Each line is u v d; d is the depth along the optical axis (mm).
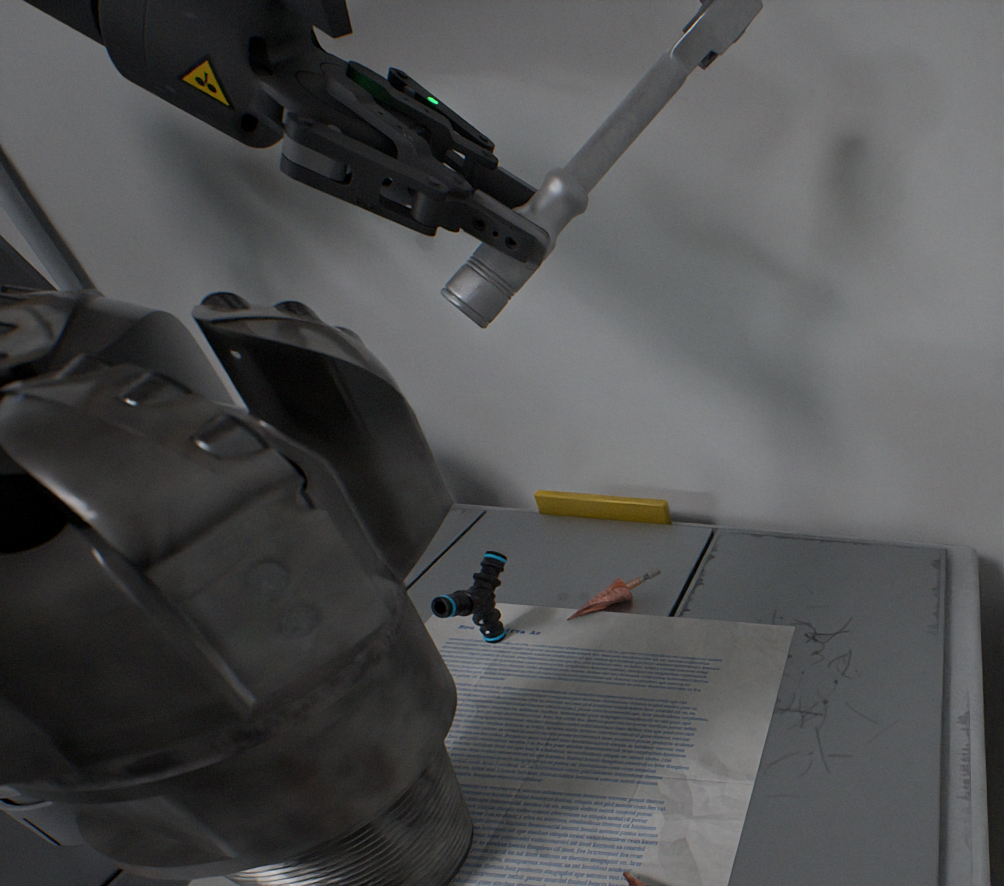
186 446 192
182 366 276
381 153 313
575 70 516
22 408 185
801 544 681
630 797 447
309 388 256
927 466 708
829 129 527
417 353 673
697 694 519
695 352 650
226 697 234
